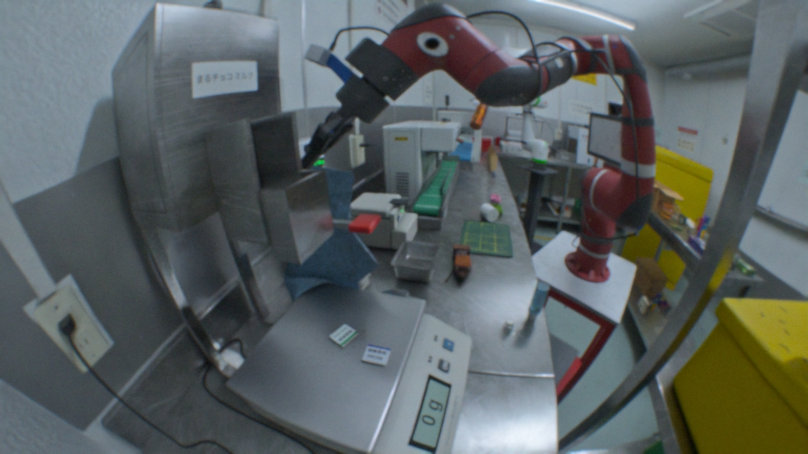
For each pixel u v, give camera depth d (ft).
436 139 3.222
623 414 2.520
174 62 0.434
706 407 0.272
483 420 1.081
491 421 1.067
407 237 2.565
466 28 0.834
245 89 0.779
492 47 0.841
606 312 1.923
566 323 4.911
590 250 2.364
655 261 4.728
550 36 6.670
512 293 1.982
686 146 4.847
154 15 0.281
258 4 1.216
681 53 3.057
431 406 1.006
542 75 0.920
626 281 2.267
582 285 2.339
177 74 0.467
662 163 4.416
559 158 7.819
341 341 1.177
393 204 2.621
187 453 0.700
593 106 7.448
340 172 1.359
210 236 1.459
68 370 0.352
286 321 1.309
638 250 5.861
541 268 2.687
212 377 1.242
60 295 0.368
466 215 3.396
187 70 0.497
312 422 0.803
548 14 5.281
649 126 1.069
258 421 1.028
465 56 0.875
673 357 2.513
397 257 2.247
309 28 1.923
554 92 7.860
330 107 2.672
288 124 0.815
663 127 6.204
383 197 2.770
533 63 0.917
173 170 0.571
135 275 0.878
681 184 4.008
